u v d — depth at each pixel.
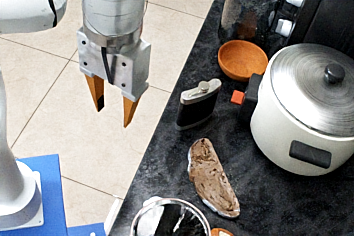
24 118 1.826
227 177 0.819
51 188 0.881
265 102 0.770
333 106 0.718
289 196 0.810
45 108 1.872
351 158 0.883
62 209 0.856
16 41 2.100
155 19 2.319
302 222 0.779
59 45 2.116
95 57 0.556
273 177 0.832
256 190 0.810
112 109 1.916
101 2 0.444
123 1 0.448
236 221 0.766
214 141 0.866
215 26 1.081
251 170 0.835
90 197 1.646
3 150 0.652
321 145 0.719
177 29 2.291
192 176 0.795
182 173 0.813
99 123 1.861
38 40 2.121
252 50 0.988
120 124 1.872
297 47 0.812
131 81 0.549
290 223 0.775
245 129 0.894
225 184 0.791
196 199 0.783
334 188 0.832
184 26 2.313
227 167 0.833
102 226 1.568
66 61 2.056
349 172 0.860
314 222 0.781
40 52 2.072
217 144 0.863
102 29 0.478
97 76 0.620
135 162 1.767
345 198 0.821
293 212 0.790
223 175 0.801
